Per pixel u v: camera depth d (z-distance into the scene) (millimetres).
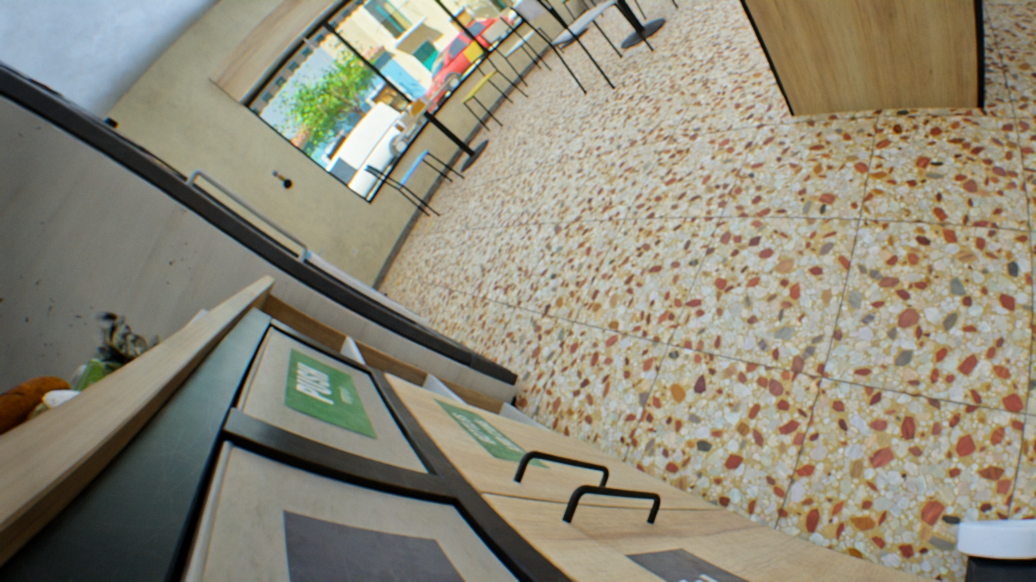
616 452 998
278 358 262
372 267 3043
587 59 3065
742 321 1016
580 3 4421
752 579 335
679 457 913
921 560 587
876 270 909
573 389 1177
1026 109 897
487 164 2889
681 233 1281
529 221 1884
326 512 129
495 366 1173
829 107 1227
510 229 1962
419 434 343
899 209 955
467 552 188
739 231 1168
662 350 1089
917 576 494
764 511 766
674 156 1529
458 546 189
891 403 756
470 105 3648
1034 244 744
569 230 1633
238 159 1625
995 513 563
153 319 285
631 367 1111
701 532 467
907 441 706
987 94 986
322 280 683
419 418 400
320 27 1962
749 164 1297
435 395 587
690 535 435
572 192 1797
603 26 3608
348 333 756
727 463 854
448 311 1914
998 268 766
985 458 619
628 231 1421
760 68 1598
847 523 683
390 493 202
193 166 1255
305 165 2243
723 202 1261
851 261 952
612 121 2005
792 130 1287
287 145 2030
